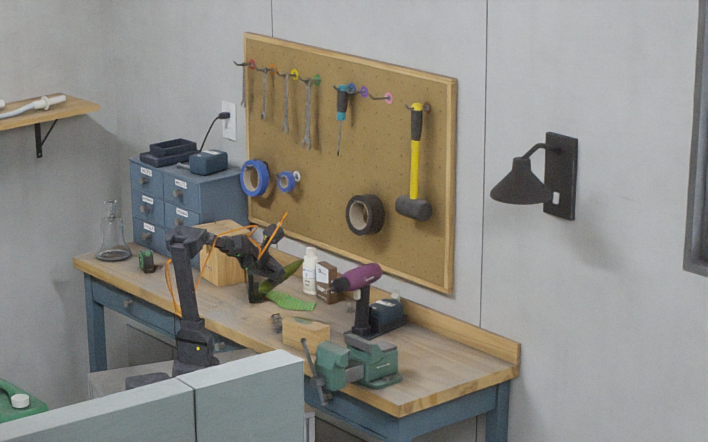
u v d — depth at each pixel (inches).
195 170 207.41
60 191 231.28
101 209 235.87
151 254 209.17
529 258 170.93
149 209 215.76
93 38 226.36
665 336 157.69
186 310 171.37
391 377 173.27
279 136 200.31
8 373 236.11
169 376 180.27
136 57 224.13
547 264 168.91
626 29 151.68
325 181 195.06
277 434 57.44
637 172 155.32
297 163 198.71
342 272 198.39
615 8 152.11
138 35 222.29
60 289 236.40
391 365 173.19
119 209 237.52
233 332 190.11
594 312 164.99
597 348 165.91
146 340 240.82
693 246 152.20
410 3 175.89
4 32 218.79
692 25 144.98
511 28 164.30
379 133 184.54
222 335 192.21
